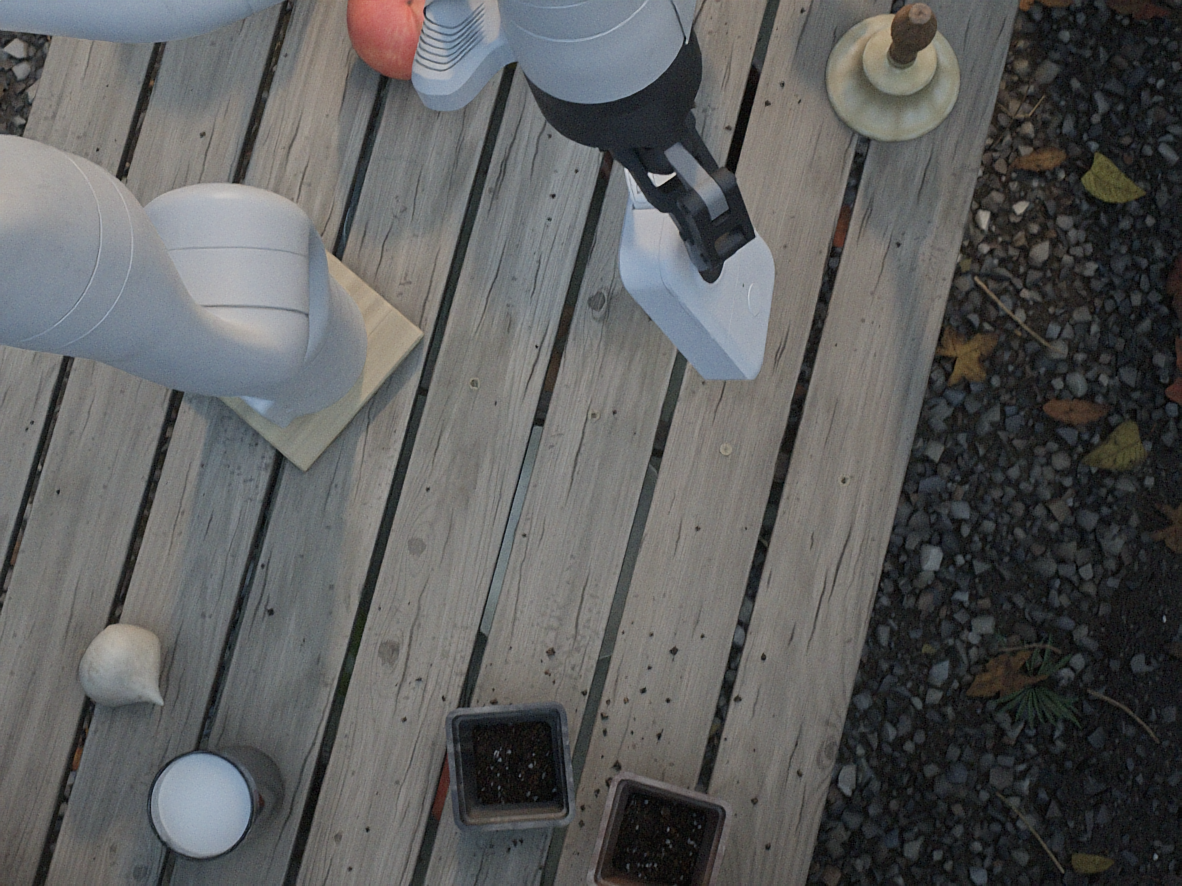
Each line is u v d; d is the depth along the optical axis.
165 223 1.288
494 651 1.557
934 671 2.283
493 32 1.063
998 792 2.263
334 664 1.570
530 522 1.568
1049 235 2.338
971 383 2.323
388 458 1.588
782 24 1.599
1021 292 2.330
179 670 1.584
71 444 1.619
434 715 1.556
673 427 1.565
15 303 1.059
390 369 1.586
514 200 1.605
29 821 1.581
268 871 1.554
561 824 1.470
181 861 1.563
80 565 1.604
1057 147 2.344
